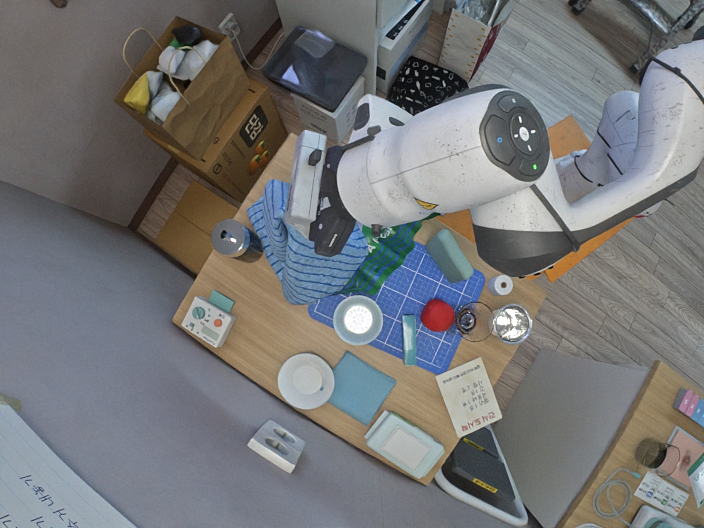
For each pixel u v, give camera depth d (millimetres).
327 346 835
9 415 274
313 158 397
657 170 344
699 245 1578
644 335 1542
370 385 820
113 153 1232
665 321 1546
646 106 359
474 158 283
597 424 928
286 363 807
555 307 1562
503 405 1526
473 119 279
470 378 821
